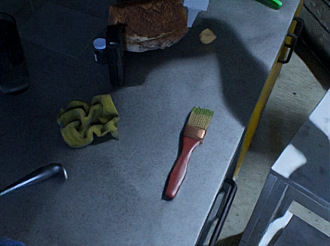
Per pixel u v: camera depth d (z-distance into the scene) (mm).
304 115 2015
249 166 1821
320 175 735
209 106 834
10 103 817
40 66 883
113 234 660
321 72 2205
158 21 871
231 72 896
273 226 1490
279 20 1014
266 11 1034
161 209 690
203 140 781
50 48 914
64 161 740
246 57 927
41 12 988
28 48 915
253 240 955
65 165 735
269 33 982
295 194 748
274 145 1897
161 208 691
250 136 1590
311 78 2174
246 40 963
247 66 909
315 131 796
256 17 1017
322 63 2228
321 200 709
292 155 759
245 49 943
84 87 851
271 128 1957
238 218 1666
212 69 899
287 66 2222
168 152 761
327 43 2152
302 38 2347
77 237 654
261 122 1977
